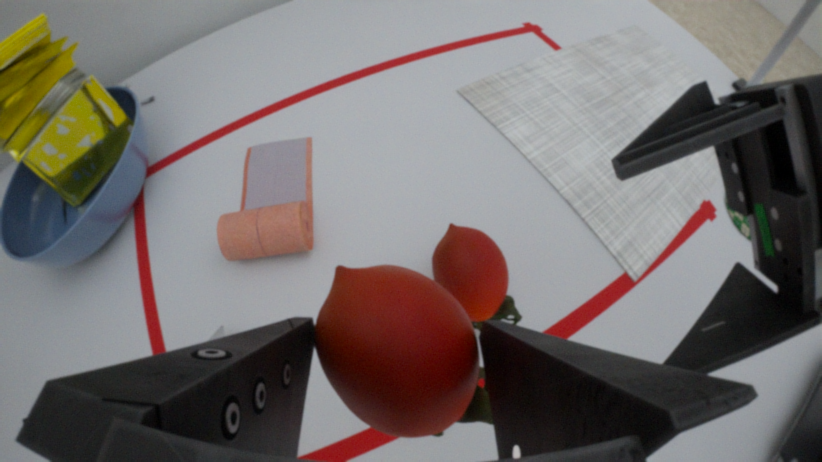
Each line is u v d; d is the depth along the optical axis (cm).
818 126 6.7
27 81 21.0
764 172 10.2
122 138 33.4
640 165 9.9
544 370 7.0
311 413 25.7
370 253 31.8
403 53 44.3
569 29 48.4
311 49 45.5
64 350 26.6
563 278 30.4
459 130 37.9
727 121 8.9
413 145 37.0
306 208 31.0
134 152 29.9
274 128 38.7
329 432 25.0
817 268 7.9
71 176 30.8
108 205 27.5
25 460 20.1
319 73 42.9
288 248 29.4
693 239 31.7
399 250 31.8
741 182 12.3
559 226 32.7
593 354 6.6
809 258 8.0
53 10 31.4
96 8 36.4
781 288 10.2
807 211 7.8
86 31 38.1
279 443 7.6
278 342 8.2
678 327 27.6
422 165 35.9
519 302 29.5
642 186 34.5
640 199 33.7
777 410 22.0
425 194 34.3
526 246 31.8
